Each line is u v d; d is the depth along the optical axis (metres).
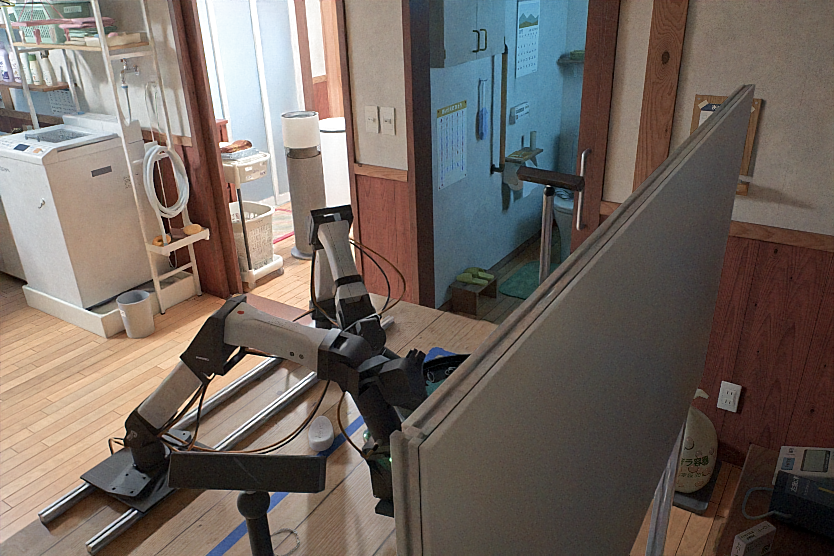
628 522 1.071
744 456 2.613
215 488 0.536
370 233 3.251
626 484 0.976
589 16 2.359
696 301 1.238
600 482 0.804
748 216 2.279
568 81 4.595
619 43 2.297
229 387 1.633
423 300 3.268
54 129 3.884
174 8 3.407
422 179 3.023
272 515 1.270
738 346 2.461
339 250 1.450
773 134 2.144
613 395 0.765
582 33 4.423
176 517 1.273
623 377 0.793
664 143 2.328
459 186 3.707
